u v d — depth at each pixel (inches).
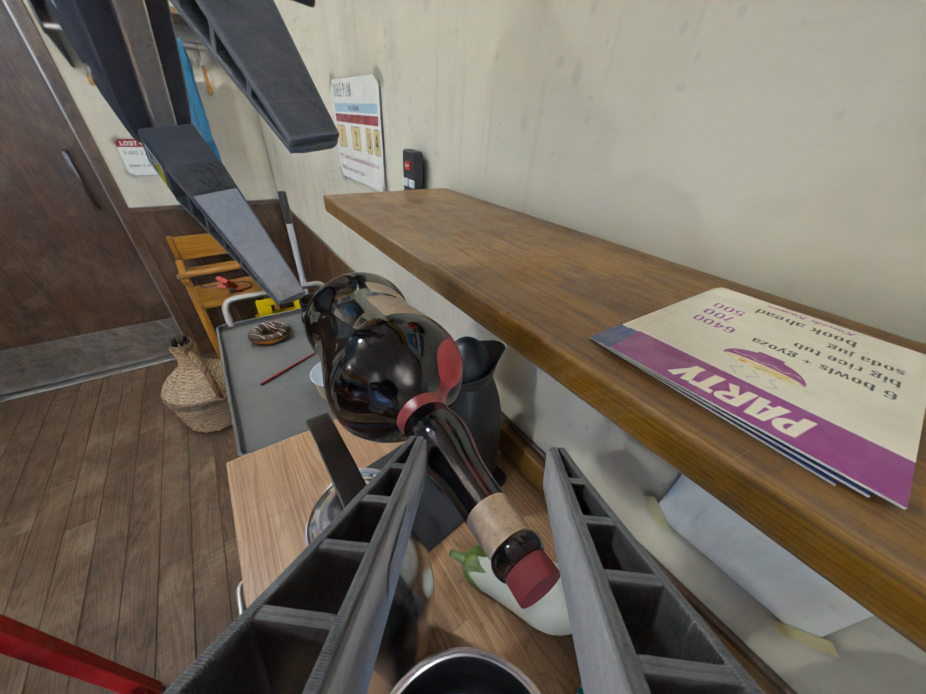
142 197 64.91
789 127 8.69
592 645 2.06
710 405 5.44
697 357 6.46
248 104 66.65
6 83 51.63
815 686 12.30
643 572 2.32
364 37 24.81
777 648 13.04
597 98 12.42
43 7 47.82
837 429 5.04
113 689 31.12
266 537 19.11
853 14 7.40
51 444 61.45
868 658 10.71
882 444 4.84
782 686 13.09
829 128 8.15
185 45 52.43
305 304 41.09
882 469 4.46
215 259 76.90
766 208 9.51
